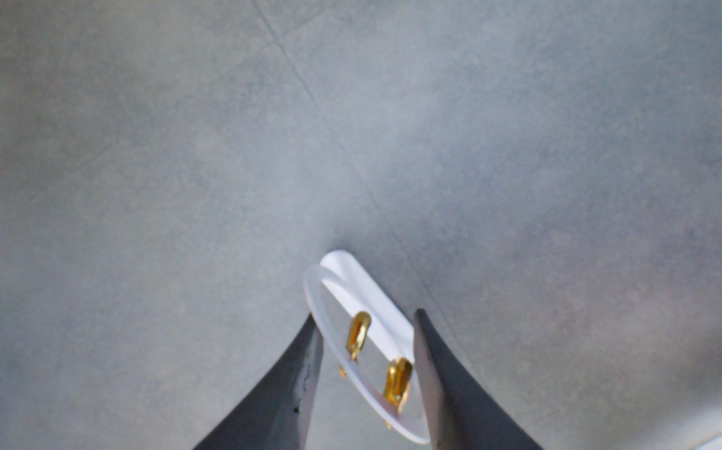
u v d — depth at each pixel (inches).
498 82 8.18
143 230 8.54
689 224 8.35
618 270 8.45
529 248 8.44
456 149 8.30
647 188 8.30
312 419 8.81
